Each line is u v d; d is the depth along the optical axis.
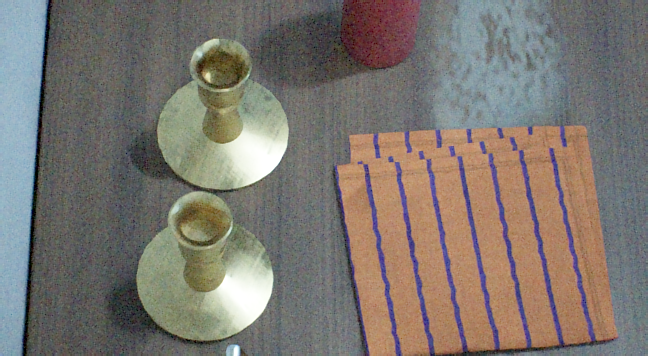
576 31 1.256
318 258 1.172
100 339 1.141
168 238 1.166
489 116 1.223
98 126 1.210
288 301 1.157
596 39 1.254
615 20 1.262
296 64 1.237
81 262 1.165
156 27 1.246
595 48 1.251
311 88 1.229
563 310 1.156
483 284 1.163
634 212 1.194
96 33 1.243
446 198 1.190
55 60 1.232
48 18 1.273
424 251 1.172
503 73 1.238
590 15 1.263
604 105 1.230
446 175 1.197
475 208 1.187
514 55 1.246
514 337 1.142
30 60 1.178
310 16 1.254
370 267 1.165
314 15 1.255
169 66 1.233
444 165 1.200
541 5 1.265
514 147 1.209
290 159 1.204
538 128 1.217
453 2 1.264
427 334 1.143
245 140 1.195
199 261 1.092
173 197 1.188
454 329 1.145
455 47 1.246
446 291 1.160
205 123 1.185
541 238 1.179
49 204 1.183
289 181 1.196
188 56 1.237
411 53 1.244
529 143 1.211
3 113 1.058
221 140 1.188
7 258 1.079
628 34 1.257
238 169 1.189
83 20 1.247
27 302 1.172
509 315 1.152
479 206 1.188
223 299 1.144
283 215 1.185
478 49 1.246
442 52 1.245
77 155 1.200
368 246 1.172
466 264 1.169
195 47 1.240
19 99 1.127
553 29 1.257
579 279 1.167
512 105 1.227
